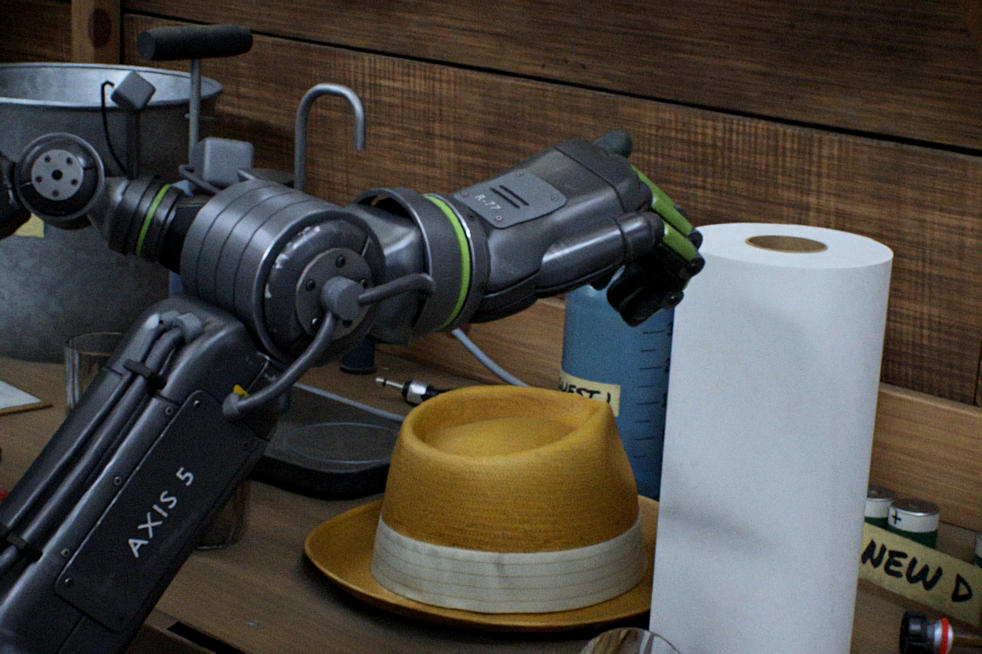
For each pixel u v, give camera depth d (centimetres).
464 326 184.0
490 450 131.4
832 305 106.6
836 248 111.1
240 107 204.1
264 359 79.0
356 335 80.7
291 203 79.2
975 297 150.8
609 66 170.9
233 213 79.8
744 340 107.4
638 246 88.0
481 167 182.8
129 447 76.2
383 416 170.3
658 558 115.3
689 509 111.6
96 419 77.2
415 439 131.5
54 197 146.8
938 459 152.3
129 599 77.9
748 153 162.7
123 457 76.1
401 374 185.0
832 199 158.0
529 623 124.6
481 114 181.7
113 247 149.1
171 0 208.9
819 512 109.9
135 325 79.9
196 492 78.6
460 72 182.7
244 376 78.5
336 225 78.7
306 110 152.9
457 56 182.7
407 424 133.9
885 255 109.9
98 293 180.3
